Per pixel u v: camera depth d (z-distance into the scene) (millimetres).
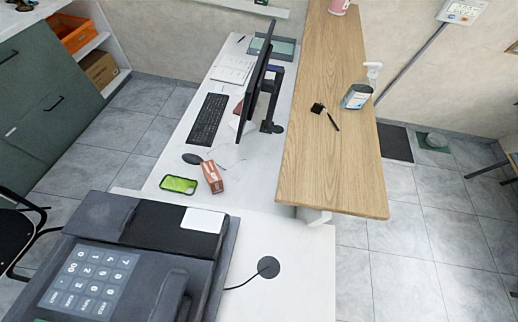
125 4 1646
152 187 916
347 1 1204
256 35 1647
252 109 850
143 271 458
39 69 1349
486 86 1797
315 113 778
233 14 1591
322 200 593
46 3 1319
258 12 1514
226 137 1111
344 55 1029
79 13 1740
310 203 584
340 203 595
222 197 929
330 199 598
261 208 923
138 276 452
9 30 1149
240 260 644
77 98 1658
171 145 1044
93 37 1771
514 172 2095
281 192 592
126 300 428
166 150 1025
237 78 1359
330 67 959
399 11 1415
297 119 755
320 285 633
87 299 434
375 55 1704
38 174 1503
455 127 2267
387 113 2236
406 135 2226
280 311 587
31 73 1311
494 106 1960
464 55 1601
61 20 1821
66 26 1796
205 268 466
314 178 629
